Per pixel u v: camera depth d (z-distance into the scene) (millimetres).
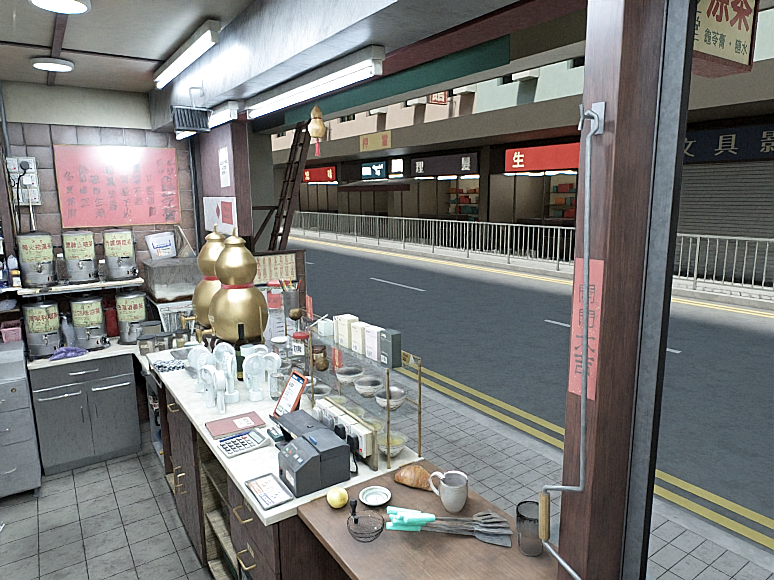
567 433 1166
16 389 3029
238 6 2119
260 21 2029
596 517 1154
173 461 2844
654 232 1095
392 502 1587
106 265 3639
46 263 3366
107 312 3795
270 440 1957
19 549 2730
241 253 2725
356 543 1404
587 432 1121
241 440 1961
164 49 2735
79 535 2837
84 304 3439
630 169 1036
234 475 1752
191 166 4115
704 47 1901
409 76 2253
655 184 1082
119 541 2783
